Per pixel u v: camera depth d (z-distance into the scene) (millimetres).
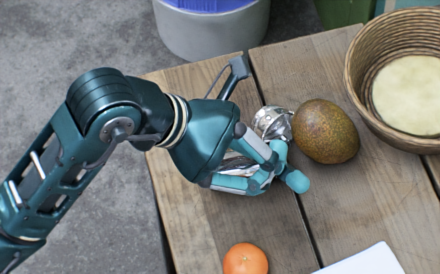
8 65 2360
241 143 1141
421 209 1279
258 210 1283
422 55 1392
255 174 1173
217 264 1247
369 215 1276
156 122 1092
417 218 1273
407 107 1339
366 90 1365
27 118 2285
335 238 1261
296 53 1404
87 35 2399
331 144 1256
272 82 1381
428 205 1282
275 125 1341
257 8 2231
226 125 1128
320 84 1378
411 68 1374
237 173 1266
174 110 1124
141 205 2169
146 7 2438
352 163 1315
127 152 2235
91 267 2098
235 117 1138
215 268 1244
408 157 1317
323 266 1247
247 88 1377
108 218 2154
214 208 1286
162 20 2284
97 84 1061
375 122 1272
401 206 1282
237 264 1206
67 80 2336
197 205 1288
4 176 2211
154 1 2261
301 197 1291
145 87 1104
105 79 1066
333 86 1376
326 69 1390
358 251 1252
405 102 1343
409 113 1334
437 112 1335
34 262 2106
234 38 2269
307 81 1380
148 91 1102
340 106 1359
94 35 2399
